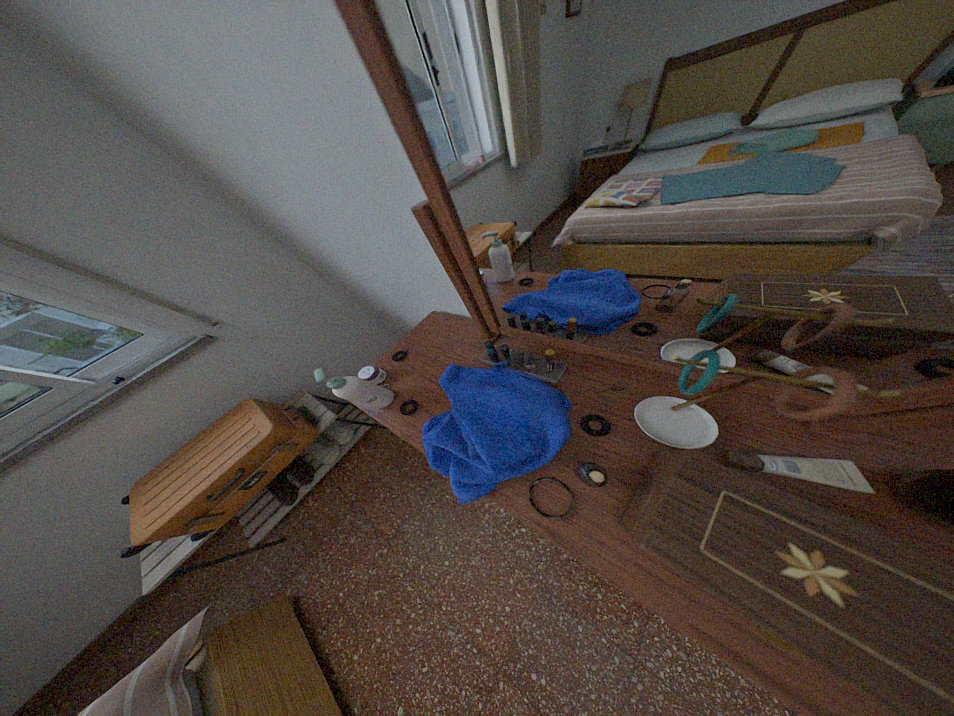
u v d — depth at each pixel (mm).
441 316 739
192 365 854
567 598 754
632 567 283
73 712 909
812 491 283
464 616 791
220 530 1202
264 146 423
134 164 601
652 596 265
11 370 613
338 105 290
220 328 866
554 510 340
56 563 806
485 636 749
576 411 425
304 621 899
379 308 1130
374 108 273
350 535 1054
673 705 589
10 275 555
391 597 875
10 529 701
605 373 459
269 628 807
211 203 725
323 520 1131
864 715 194
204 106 399
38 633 848
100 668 981
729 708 568
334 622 873
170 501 696
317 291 1072
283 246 906
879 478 276
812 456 303
